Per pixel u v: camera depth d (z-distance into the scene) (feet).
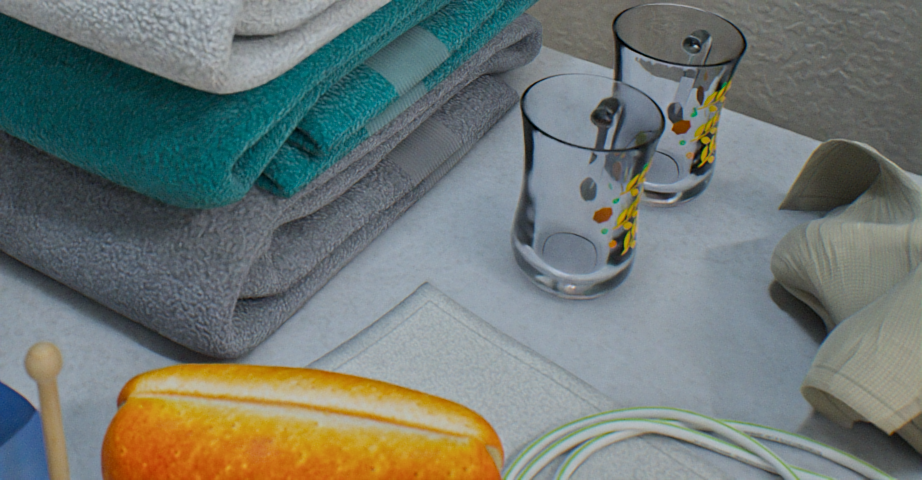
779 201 2.077
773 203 2.072
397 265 1.938
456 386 1.715
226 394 1.483
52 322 1.836
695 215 2.045
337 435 1.425
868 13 3.738
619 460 1.606
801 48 3.909
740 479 1.584
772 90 4.023
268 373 1.507
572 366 1.750
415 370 1.741
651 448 1.624
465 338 1.797
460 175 2.143
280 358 1.766
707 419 1.625
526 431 1.647
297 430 1.432
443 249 1.971
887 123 3.828
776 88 4.012
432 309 1.850
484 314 1.842
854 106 3.872
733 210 2.056
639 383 1.723
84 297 1.882
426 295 1.877
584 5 4.351
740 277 1.913
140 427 1.454
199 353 1.776
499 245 1.979
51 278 1.920
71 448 1.631
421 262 1.944
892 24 3.706
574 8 4.382
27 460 1.429
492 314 1.842
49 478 1.478
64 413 1.683
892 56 3.741
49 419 1.311
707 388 1.716
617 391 1.710
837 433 1.649
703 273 1.921
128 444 1.453
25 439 1.415
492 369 1.744
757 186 2.113
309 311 1.849
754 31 3.986
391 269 1.930
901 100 3.774
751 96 4.078
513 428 1.651
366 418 1.448
